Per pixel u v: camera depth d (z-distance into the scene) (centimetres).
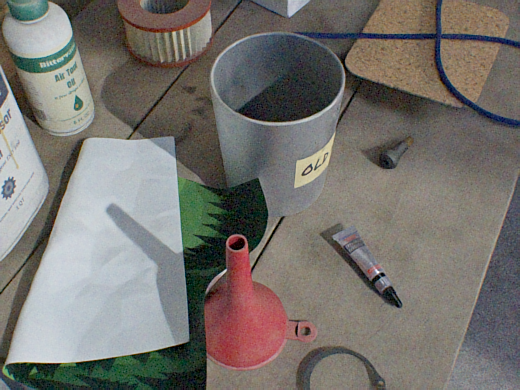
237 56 51.2
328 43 68.1
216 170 58.1
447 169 57.7
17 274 52.1
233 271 41.2
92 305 50.0
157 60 66.1
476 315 145.9
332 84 50.6
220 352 46.1
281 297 50.4
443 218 54.6
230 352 45.9
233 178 53.2
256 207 51.5
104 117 62.2
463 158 58.5
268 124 45.1
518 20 69.8
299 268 51.9
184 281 51.3
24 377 46.8
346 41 68.3
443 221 54.4
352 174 57.6
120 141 59.6
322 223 54.5
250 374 46.8
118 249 53.1
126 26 65.5
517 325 144.3
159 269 51.9
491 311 146.5
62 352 47.5
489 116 60.7
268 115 57.3
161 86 64.6
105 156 57.9
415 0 71.7
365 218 54.7
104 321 49.3
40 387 46.4
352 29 69.4
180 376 46.2
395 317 49.3
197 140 60.3
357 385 46.2
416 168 57.9
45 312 48.6
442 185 56.7
